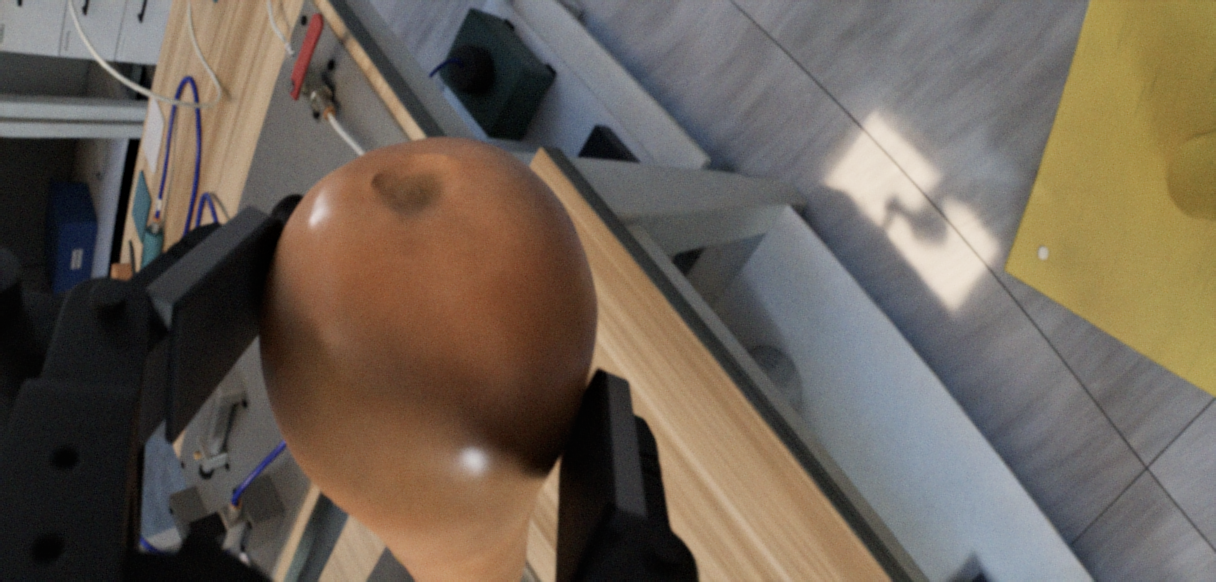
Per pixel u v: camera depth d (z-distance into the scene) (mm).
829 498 320
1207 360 706
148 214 724
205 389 94
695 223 576
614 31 1226
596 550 91
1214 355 701
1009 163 867
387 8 1572
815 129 1036
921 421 797
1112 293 780
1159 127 724
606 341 385
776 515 335
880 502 833
